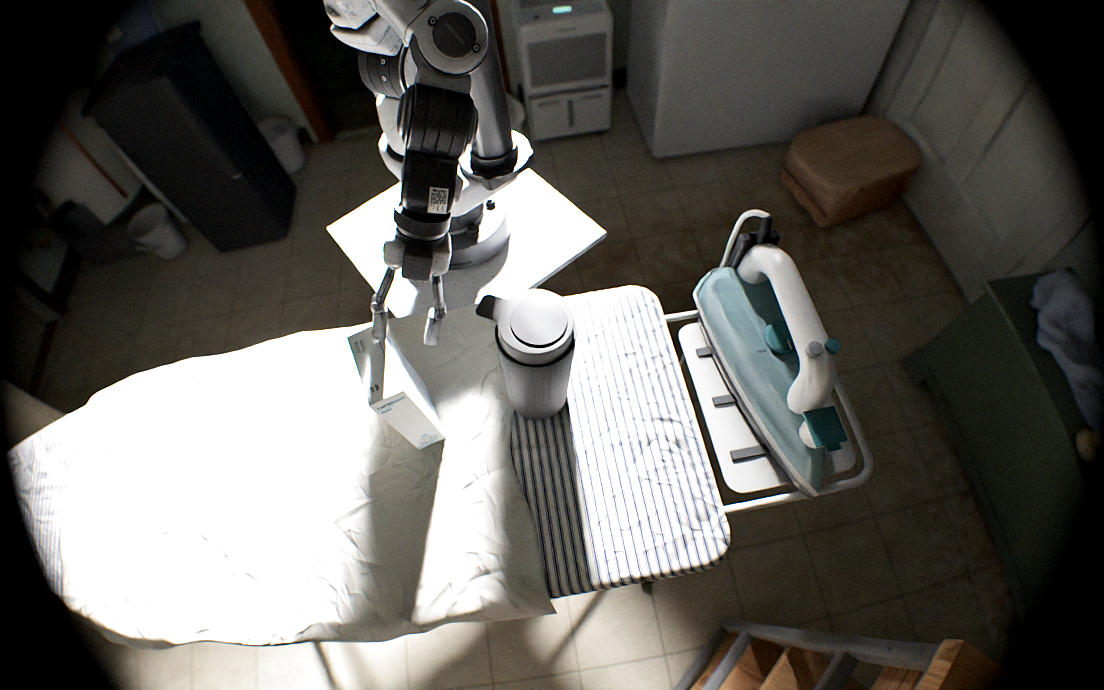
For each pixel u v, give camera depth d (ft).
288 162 6.918
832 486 1.759
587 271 5.870
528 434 1.904
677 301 5.583
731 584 4.188
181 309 6.083
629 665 3.951
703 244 5.937
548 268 2.418
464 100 1.076
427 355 2.098
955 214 5.227
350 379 2.069
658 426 1.883
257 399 2.056
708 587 4.193
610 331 2.093
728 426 1.906
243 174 5.520
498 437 1.899
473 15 0.985
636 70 6.443
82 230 5.720
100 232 6.115
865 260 5.675
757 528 4.391
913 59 5.248
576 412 1.933
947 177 5.223
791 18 4.930
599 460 1.837
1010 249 4.545
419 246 1.249
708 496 1.748
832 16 4.934
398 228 1.275
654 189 6.415
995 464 3.904
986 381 3.915
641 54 6.054
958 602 3.899
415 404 1.585
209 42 5.682
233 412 2.035
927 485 4.418
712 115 6.019
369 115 7.642
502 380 2.012
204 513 1.829
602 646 4.037
